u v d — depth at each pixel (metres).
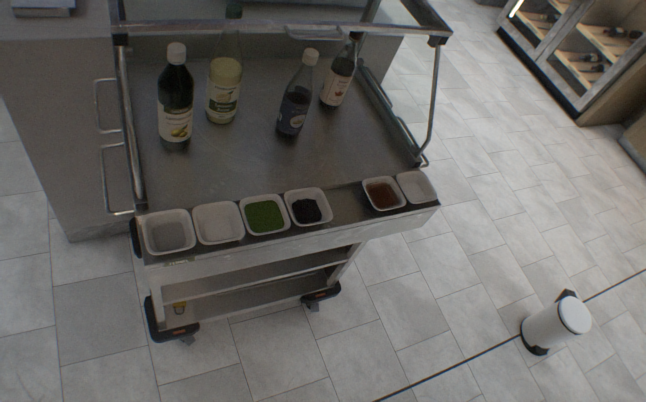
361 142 0.990
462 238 2.074
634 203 2.741
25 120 0.979
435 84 0.874
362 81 1.110
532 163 2.626
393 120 1.032
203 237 0.734
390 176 0.931
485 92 2.961
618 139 3.171
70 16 0.892
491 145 2.600
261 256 0.816
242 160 0.860
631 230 2.548
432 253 1.966
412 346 1.662
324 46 1.167
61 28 0.862
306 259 1.314
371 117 1.054
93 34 0.878
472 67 3.123
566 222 2.390
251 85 0.999
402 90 2.659
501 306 1.900
